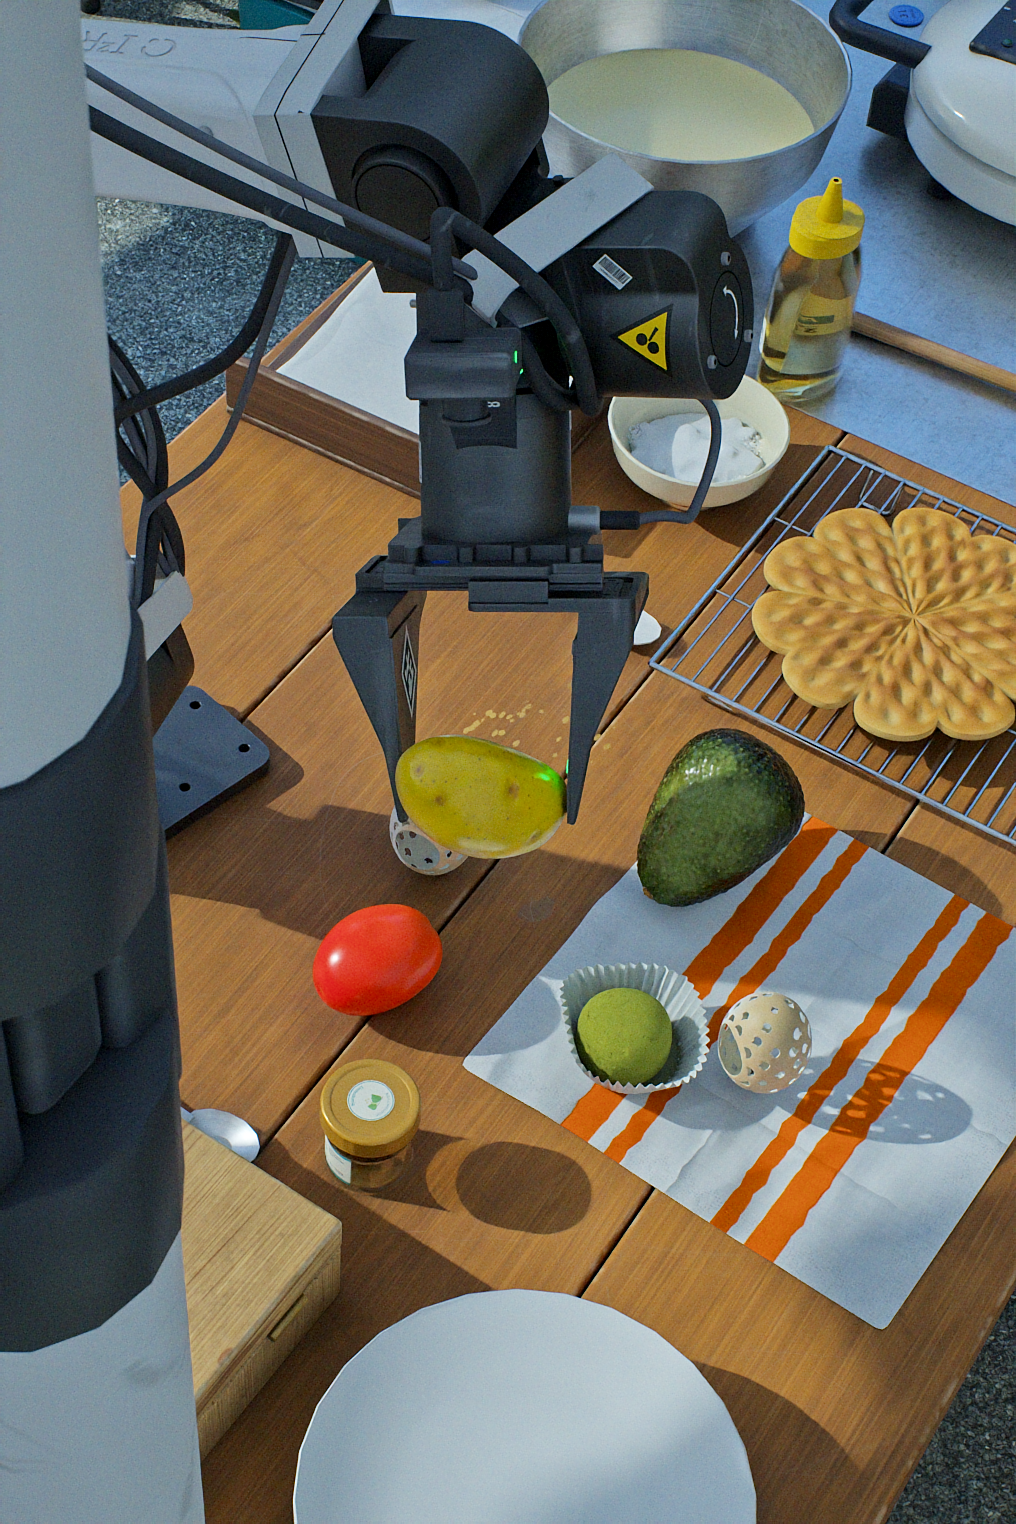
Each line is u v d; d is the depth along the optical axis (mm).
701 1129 1174
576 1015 1204
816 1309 1118
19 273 217
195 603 1379
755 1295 1121
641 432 1447
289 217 819
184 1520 433
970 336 1559
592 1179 1155
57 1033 314
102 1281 344
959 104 1577
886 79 1644
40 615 248
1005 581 1377
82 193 224
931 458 1484
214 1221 1061
